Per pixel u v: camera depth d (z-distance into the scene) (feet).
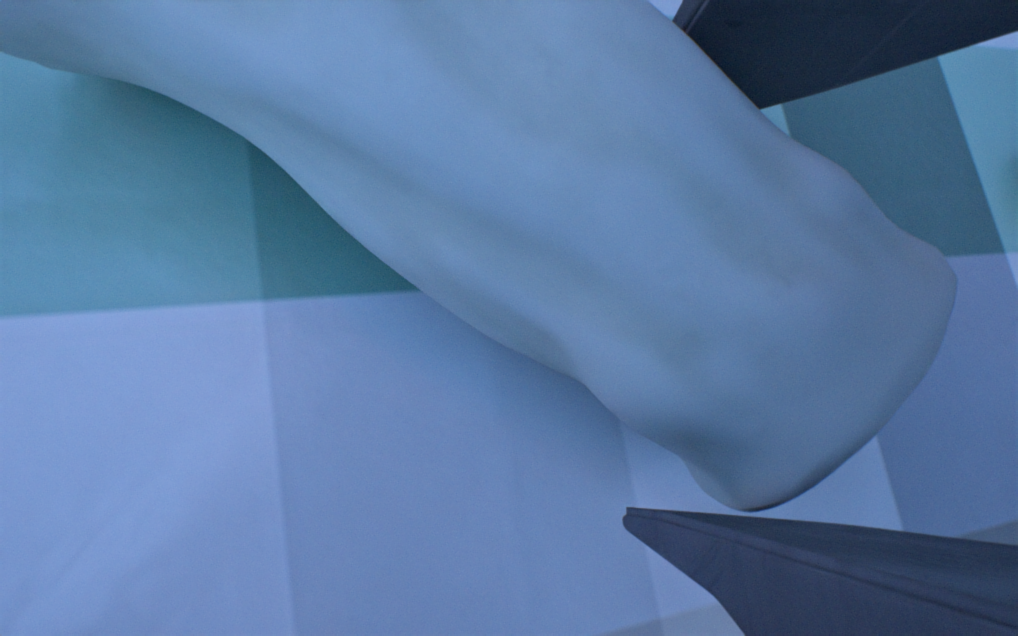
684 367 0.262
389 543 0.326
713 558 0.232
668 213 0.246
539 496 0.356
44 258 0.309
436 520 0.336
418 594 0.324
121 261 0.320
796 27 0.296
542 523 0.353
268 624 0.301
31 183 0.316
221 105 0.258
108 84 0.339
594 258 0.248
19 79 0.326
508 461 0.356
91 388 0.302
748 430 0.274
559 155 0.236
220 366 0.322
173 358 0.316
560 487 0.362
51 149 0.322
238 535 0.306
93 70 0.275
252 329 0.331
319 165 0.263
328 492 0.323
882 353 0.268
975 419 0.474
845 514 0.417
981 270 0.517
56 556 0.282
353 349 0.345
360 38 0.219
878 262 0.277
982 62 0.588
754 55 0.315
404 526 0.330
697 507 0.385
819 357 0.260
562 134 0.236
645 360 0.264
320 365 0.337
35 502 0.284
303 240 0.351
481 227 0.253
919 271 0.288
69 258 0.313
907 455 0.446
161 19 0.227
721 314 0.252
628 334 0.262
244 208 0.345
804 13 0.288
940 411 0.465
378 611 0.317
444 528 0.336
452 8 0.229
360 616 0.314
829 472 0.280
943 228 0.515
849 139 0.507
